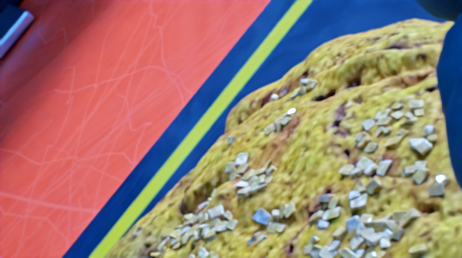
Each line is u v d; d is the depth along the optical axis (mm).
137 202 219
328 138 151
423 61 155
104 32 283
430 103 146
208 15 252
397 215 135
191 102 229
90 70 275
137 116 244
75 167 248
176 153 220
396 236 133
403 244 132
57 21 308
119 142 242
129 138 241
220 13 249
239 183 158
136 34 270
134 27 273
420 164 138
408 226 133
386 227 135
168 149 223
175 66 247
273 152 159
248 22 238
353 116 152
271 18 229
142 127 240
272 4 232
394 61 157
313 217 143
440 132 140
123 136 243
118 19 282
